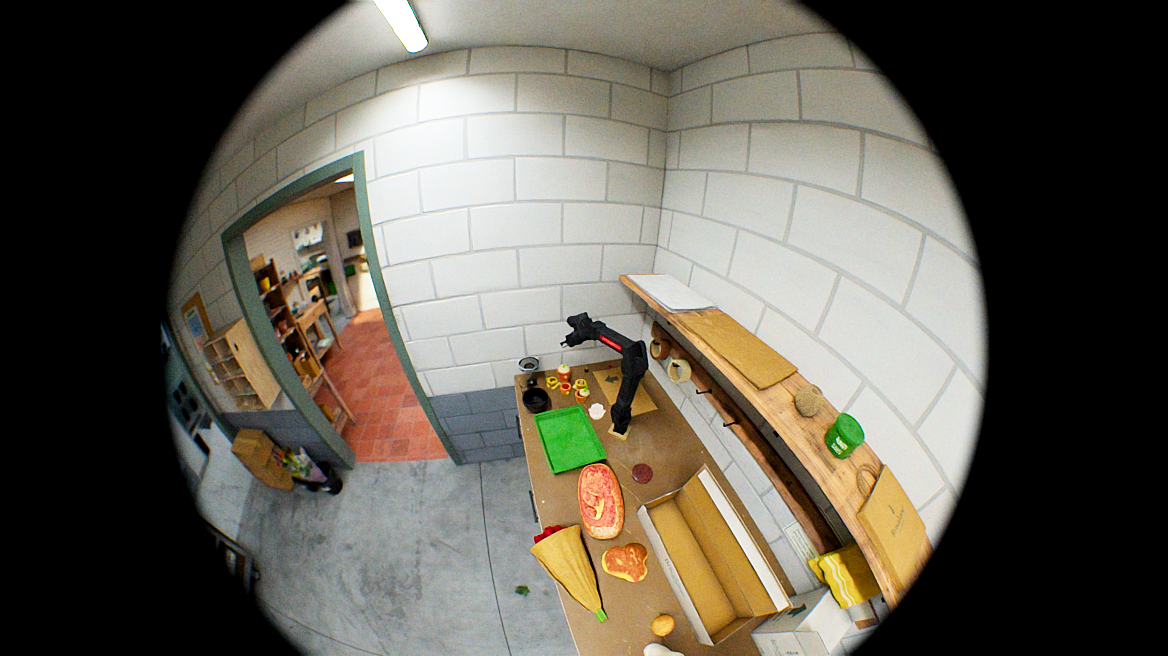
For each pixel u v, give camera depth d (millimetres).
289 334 1915
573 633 415
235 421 787
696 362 1031
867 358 330
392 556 1034
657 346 1271
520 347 1332
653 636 387
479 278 1063
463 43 401
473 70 524
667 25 310
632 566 578
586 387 1293
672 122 802
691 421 1115
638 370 851
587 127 795
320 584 573
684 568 578
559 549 564
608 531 671
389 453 1749
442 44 367
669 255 1117
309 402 1167
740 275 736
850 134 191
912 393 195
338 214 2898
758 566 372
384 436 1884
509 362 1366
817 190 369
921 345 173
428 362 1217
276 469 970
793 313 555
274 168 356
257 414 899
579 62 595
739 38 251
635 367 846
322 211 2520
